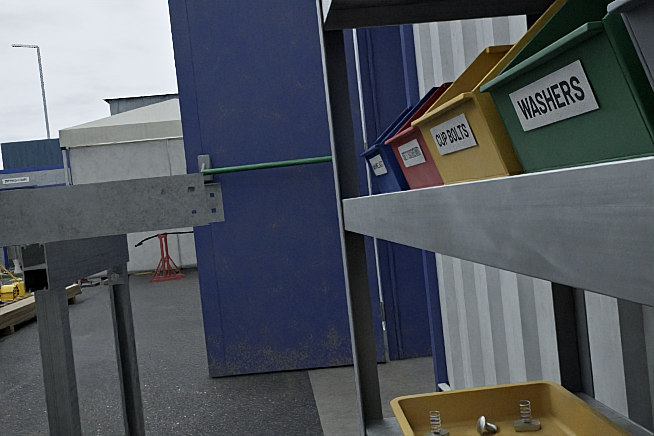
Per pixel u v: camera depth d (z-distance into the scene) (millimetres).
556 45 300
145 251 9437
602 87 291
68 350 1134
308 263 3092
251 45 3075
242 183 3101
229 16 3078
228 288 3123
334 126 944
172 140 9452
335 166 917
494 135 429
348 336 3090
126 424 1618
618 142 298
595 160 326
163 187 1173
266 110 3081
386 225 590
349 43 3042
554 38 417
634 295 195
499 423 878
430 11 951
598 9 419
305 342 3106
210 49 3090
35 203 1151
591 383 957
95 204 1161
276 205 3093
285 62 3067
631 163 189
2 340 4996
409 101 2168
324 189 3074
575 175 223
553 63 323
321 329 3098
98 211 1162
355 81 3046
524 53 416
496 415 890
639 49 249
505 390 893
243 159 3097
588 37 283
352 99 3050
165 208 1174
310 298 3097
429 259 2171
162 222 1174
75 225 1158
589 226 217
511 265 292
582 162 340
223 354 3136
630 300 198
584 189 218
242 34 3076
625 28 268
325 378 2933
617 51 269
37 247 1142
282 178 3086
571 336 986
